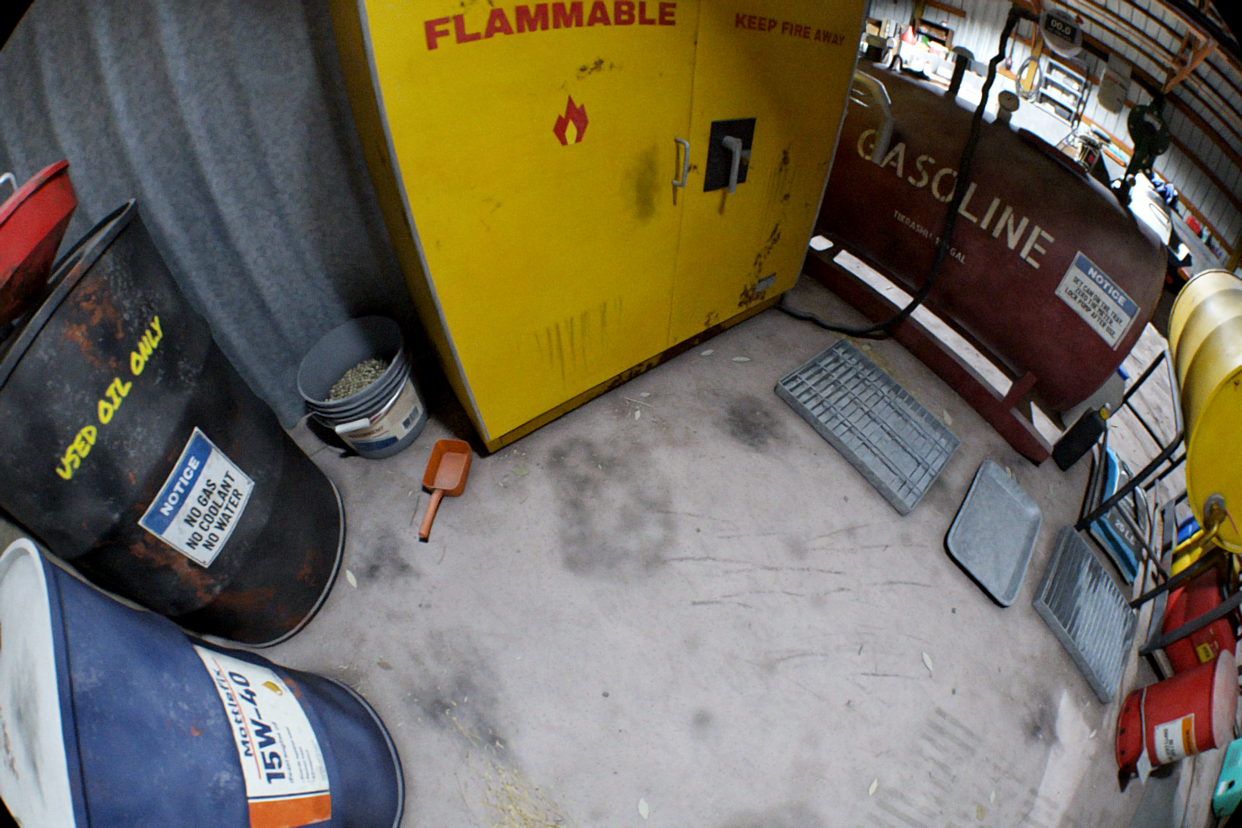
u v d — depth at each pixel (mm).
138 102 319
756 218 1000
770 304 1438
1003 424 1133
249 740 323
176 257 604
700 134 713
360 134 678
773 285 1279
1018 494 1001
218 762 249
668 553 961
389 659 789
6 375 132
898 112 948
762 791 643
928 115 893
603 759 696
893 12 4936
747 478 1076
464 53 406
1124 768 386
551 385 989
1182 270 2424
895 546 953
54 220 154
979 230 884
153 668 242
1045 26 462
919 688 737
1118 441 1140
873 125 1012
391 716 714
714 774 673
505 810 619
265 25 419
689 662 816
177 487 452
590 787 659
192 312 526
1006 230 817
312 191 766
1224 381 302
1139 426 1195
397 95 399
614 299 917
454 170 525
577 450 1121
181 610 510
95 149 294
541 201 648
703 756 697
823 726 716
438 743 692
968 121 825
